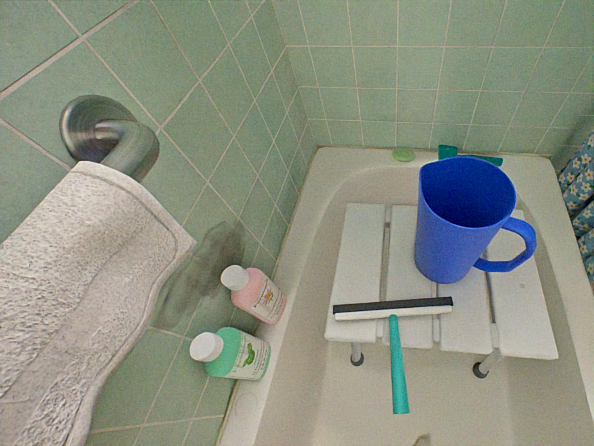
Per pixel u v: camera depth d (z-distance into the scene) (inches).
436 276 19.96
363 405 31.38
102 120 10.97
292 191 30.71
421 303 19.84
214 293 19.00
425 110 30.88
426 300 19.93
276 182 26.80
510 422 29.55
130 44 12.21
